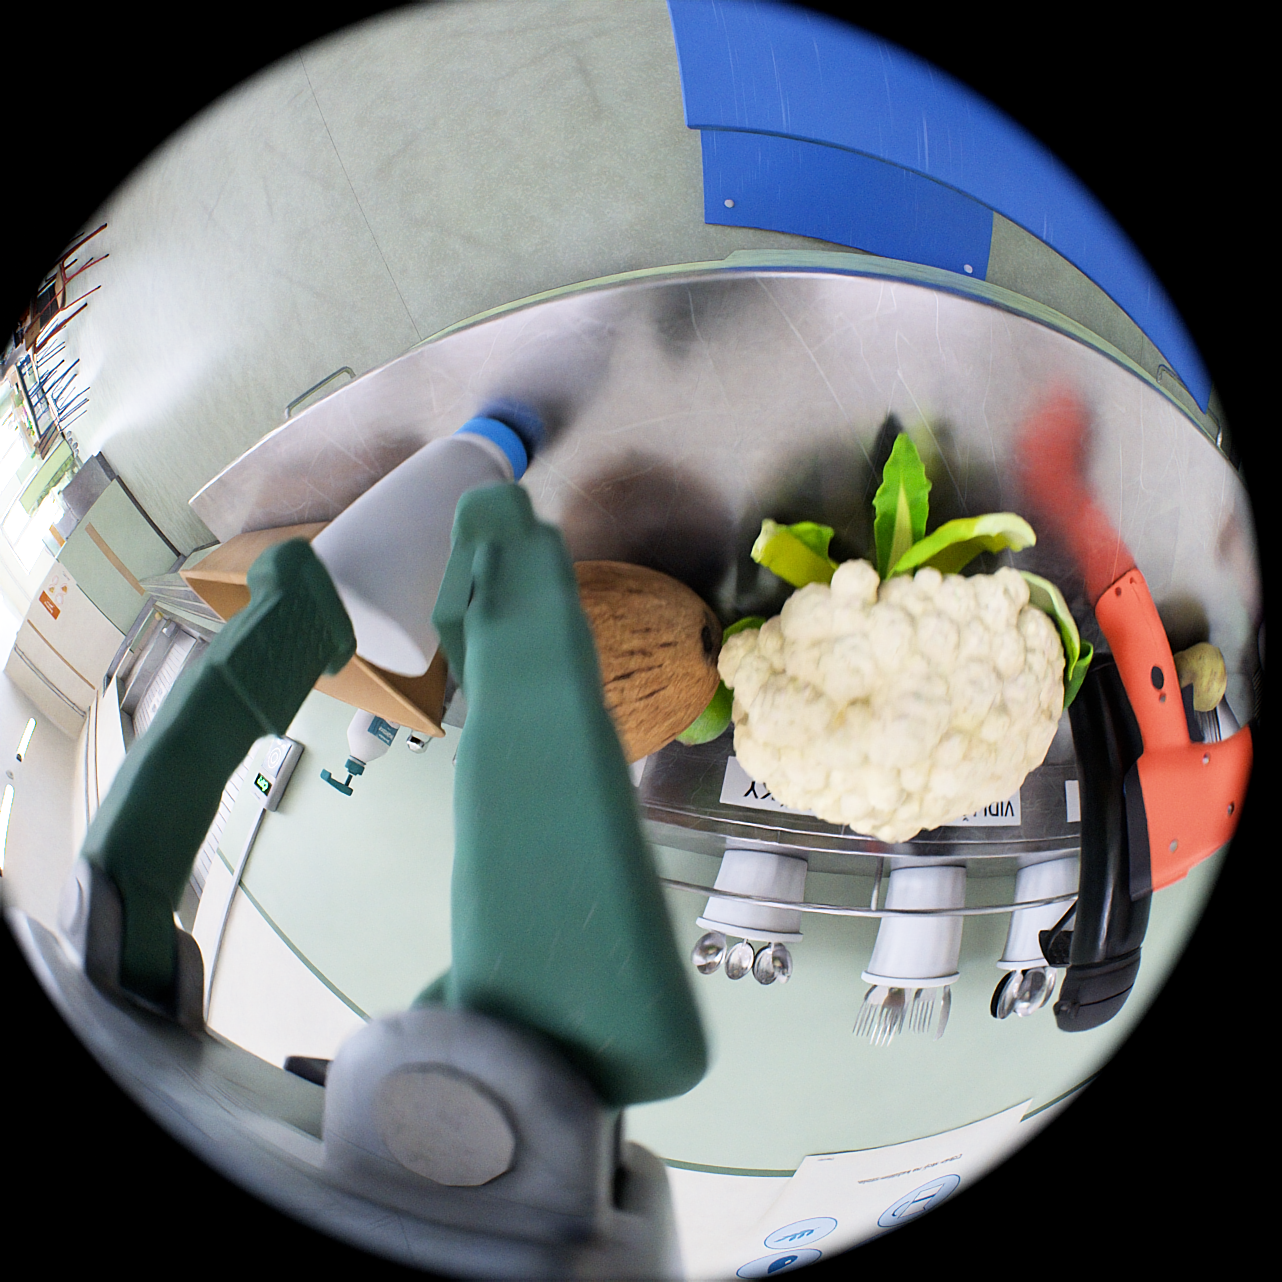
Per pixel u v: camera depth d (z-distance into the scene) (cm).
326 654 8.2
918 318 7.6
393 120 29.0
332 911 52.1
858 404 11.1
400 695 29.3
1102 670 12.1
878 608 10.8
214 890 57.0
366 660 26.5
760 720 13.5
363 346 92.8
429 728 37.8
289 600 7.1
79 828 91.7
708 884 45.4
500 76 21.8
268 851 62.0
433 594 12.2
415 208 54.6
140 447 167.5
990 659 8.7
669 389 13.3
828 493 14.6
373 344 92.0
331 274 70.3
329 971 44.6
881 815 11.9
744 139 31.5
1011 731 8.6
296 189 41.0
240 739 5.7
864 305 8.2
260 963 45.1
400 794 64.5
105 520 223.9
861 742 11.0
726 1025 33.0
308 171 36.5
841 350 9.8
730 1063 29.3
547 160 43.9
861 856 27.7
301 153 29.4
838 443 12.7
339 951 47.1
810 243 47.7
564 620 5.1
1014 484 10.0
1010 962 17.9
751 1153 18.1
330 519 27.1
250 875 58.7
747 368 11.7
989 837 22.7
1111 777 9.2
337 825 63.1
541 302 11.9
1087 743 12.1
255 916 52.2
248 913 52.8
